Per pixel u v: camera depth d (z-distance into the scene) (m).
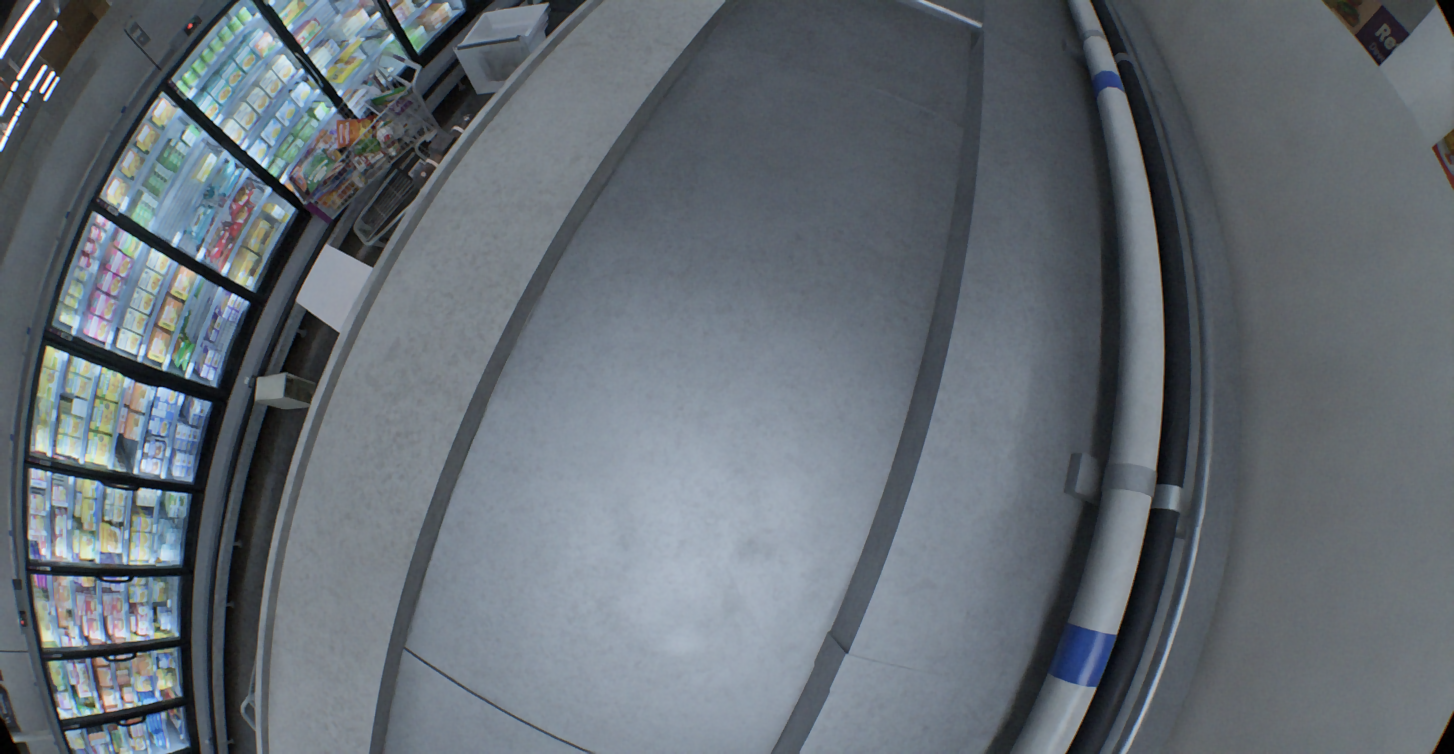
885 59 0.485
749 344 0.384
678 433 0.365
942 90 0.475
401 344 0.347
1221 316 0.416
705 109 0.449
